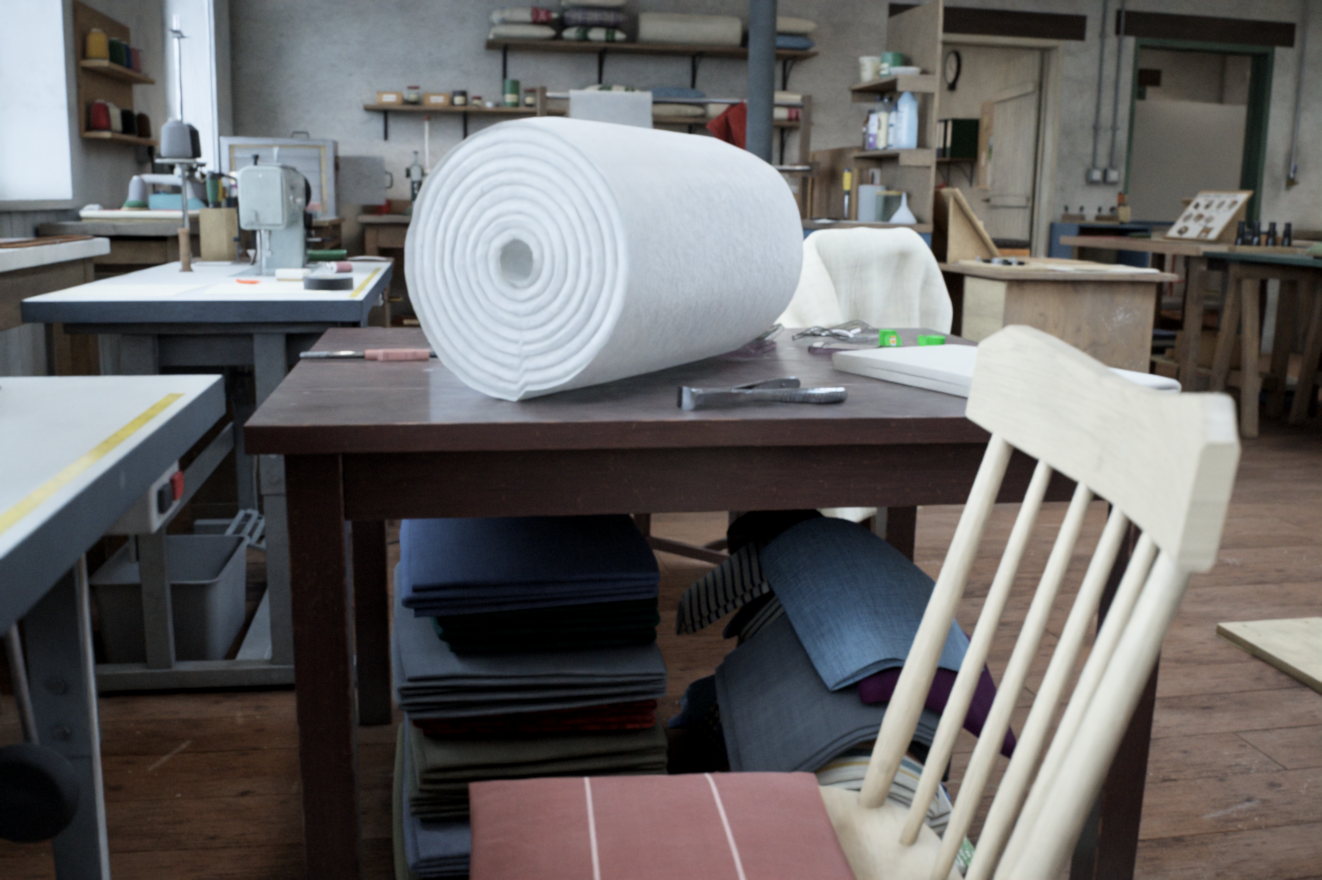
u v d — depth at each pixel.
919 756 1.653
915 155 4.374
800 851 0.918
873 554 1.748
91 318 2.137
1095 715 0.692
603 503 1.380
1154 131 9.631
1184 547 0.624
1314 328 5.473
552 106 7.459
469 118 7.391
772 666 1.705
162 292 2.310
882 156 4.749
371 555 2.189
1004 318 4.004
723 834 0.932
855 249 2.594
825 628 1.665
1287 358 5.748
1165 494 0.701
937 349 1.799
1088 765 0.693
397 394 1.466
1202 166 9.756
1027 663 0.905
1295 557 3.442
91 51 4.073
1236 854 1.831
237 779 2.028
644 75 7.514
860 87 4.683
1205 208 6.313
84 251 2.736
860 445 1.418
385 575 2.201
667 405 1.420
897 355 1.710
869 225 4.386
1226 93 11.909
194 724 2.234
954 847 0.934
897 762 1.059
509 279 1.414
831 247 2.517
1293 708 2.381
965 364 1.618
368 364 1.723
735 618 2.196
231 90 7.118
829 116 7.757
